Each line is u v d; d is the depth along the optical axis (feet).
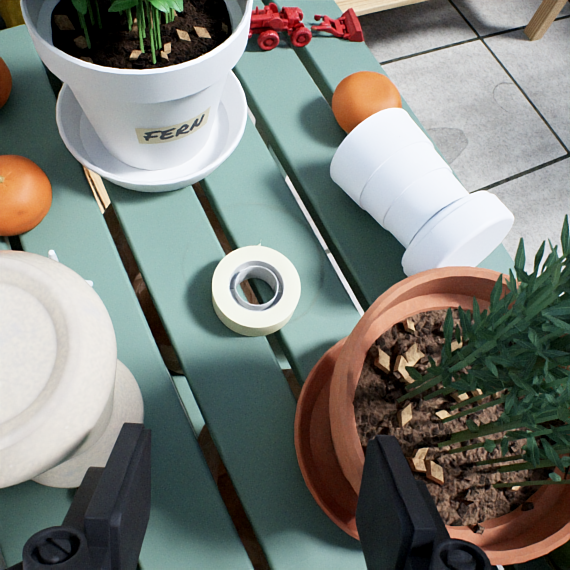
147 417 1.019
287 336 1.120
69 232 1.144
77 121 1.230
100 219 1.166
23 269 0.508
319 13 1.506
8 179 1.041
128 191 1.201
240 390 1.064
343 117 1.265
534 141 4.596
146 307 2.305
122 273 1.125
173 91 0.905
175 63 0.956
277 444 1.033
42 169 1.194
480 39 5.017
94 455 0.751
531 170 4.461
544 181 4.434
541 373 0.586
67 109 1.200
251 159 1.278
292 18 1.371
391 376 0.787
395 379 0.780
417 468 0.728
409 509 0.383
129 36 0.971
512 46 5.047
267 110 1.342
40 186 1.076
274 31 1.378
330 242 1.246
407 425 0.760
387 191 1.075
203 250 1.170
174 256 1.155
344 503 0.994
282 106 1.354
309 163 1.296
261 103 1.348
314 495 0.930
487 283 0.799
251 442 1.028
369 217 1.260
